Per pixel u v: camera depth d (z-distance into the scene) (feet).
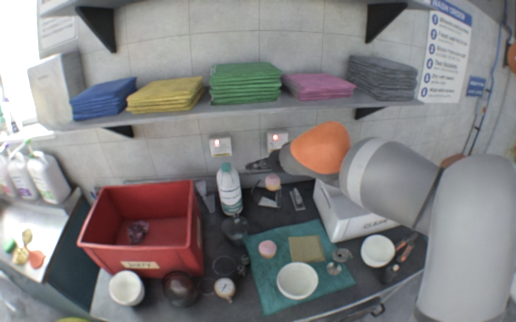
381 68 2.012
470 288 0.295
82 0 1.036
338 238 2.287
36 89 1.476
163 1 1.917
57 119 1.741
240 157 3.053
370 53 2.741
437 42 2.856
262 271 1.988
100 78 2.086
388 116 3.320
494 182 0.377
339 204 2.908
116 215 2.233
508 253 0.255
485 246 0.316
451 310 0.308
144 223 2.376
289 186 3.312
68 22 1.596
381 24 2.228
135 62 2.144
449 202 0.485
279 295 1.726
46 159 1.945
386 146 1.032
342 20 2.456
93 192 2.759
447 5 2.554
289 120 2.952
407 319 2.904
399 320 2.945
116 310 1.220
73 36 1.709
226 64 2.214
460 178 0.491
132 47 2.054
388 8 2.031
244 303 1.630
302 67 2.648
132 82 1.968
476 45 3.093
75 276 1.761
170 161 2.839
